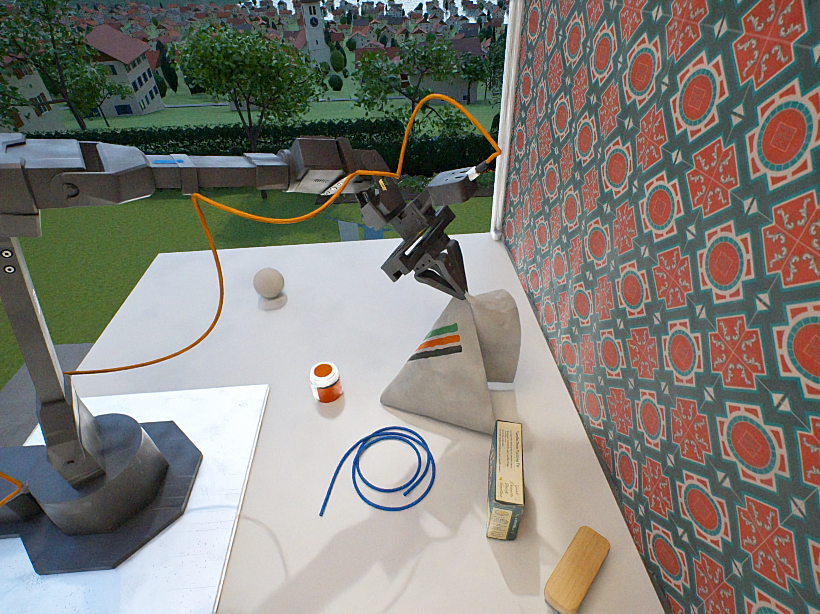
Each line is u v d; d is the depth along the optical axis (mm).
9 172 338
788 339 305
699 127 379
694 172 391
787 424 314
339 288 953
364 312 887
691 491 421
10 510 539
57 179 358
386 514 569
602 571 509
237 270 1021
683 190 406
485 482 598
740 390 351
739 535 368
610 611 479
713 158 368
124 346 833
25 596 500
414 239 537
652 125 442
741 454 357
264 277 895
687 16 380
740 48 331
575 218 650
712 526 401
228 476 607
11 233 356
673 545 459
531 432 657
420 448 642
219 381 757
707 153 374
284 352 806
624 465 557
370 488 597
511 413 685
